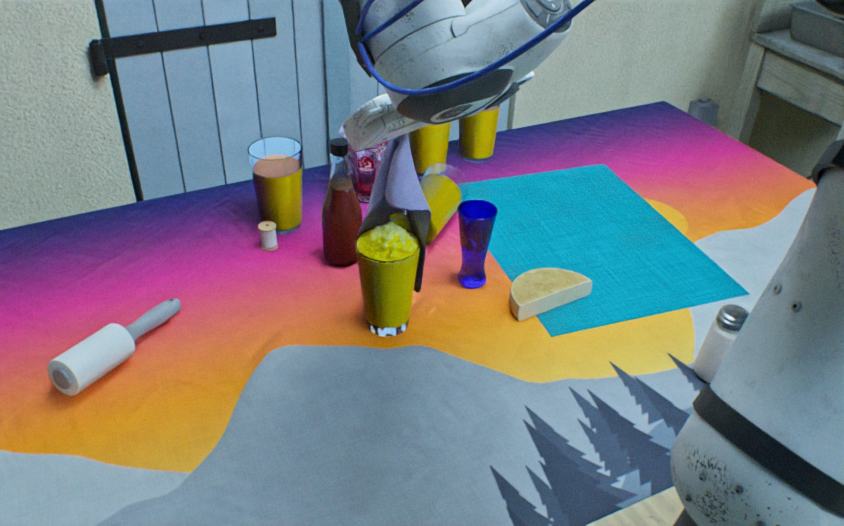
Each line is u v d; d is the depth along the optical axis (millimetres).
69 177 1370
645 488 845
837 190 379
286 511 808
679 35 1856
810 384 392
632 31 1782
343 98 1527
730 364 440
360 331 1061
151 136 1402
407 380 981
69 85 1283
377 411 934
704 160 1534
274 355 1014
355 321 1078
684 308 1122
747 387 415
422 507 818
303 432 902
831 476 384
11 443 872
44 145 1319
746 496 394
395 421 921
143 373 978
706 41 1908
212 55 1371
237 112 1453
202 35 1335
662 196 1404
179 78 1367
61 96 1287
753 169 1507
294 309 1097
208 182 1507
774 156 2305
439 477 852
